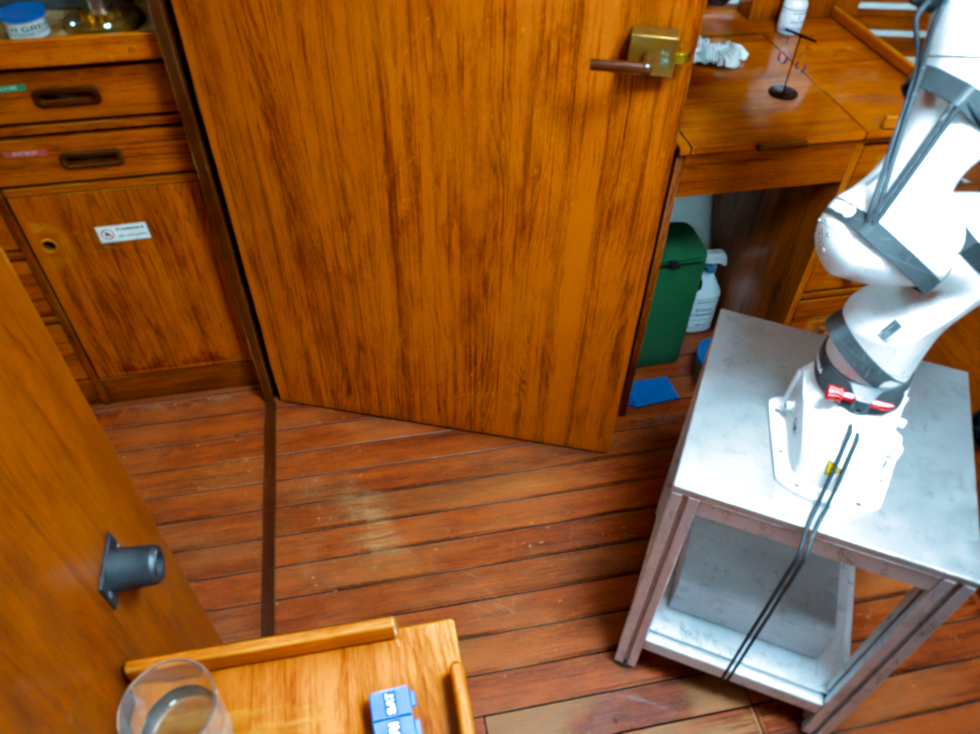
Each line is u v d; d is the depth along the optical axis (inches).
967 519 38.73
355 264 59.77
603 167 49.45
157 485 67.61
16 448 21.75
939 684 56.26
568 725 53.88
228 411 73.80
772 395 44.55
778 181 56.68
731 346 47.39
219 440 71.28
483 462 70.00
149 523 32.58
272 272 62.17
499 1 43.18
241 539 63.94
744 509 39.14
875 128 54.72
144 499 66.61
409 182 53.24
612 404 65.58
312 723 26.93
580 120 47.42
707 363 46.31
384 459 70.06
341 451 70.62
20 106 52.45
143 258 63.16
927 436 42.55
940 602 38.71
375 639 28.77
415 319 62.84
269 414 73.41
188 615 36.55
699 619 53.40
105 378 71.95
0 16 48.91
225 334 70.77
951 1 29.53
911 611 39.80
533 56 45.08
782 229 67.04
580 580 61.81
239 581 61.24
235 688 27.73
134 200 59.23
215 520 65.19
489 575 61.99
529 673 56.42
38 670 21.34
